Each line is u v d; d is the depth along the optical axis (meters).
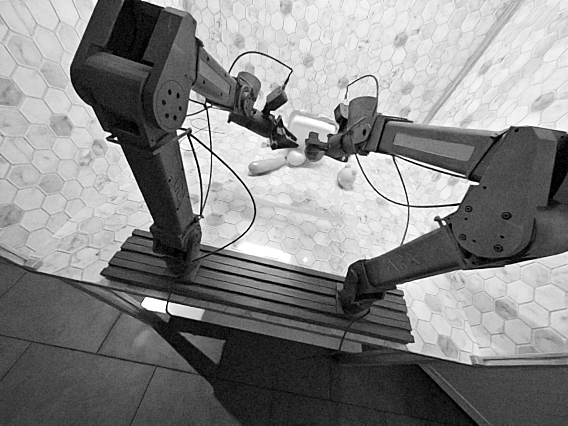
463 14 0.676
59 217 0.501
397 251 0.311
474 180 0.219
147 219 0.570
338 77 0.867
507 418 0.877
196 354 1.053
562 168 0.196
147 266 0.455
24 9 0.358
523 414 0.814
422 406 1.095
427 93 0.862
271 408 0.980
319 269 0.574
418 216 0.796
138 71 0.188
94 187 0.575
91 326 1.044
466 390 0.970
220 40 0.832
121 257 0.456
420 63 0.790
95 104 0.201
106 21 0.191
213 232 0.583
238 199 0.678
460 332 0.537
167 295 0.462
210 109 1.004
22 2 0.353
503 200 0.175
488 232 0.185
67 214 0.518
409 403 1.093
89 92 0.195
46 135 0.434
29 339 0.971
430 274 0.275
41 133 0.424
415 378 1.171
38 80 0.399
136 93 0.186
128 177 0.649
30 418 0.827
